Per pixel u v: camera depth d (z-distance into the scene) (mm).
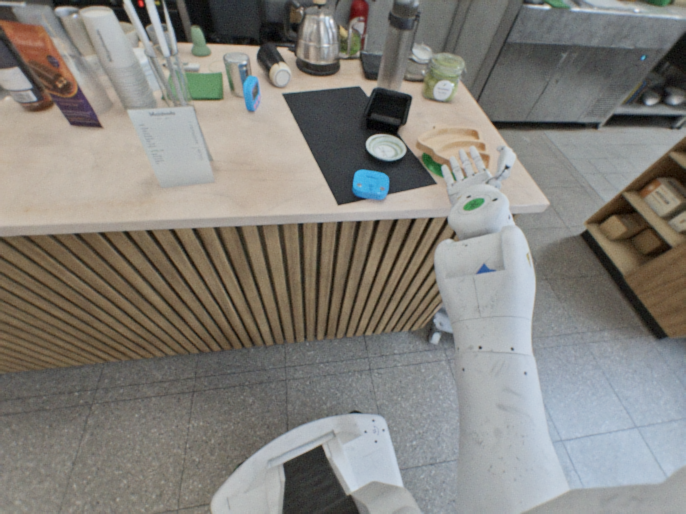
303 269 871
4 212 528
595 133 2837
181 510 1051
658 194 1596
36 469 1079
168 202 576
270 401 1274
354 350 1433
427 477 1170
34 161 606
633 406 1400
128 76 664
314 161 686
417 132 795
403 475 1167
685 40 2534
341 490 470
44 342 992
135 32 855
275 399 1280
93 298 807
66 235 598
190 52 940
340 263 830
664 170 1585
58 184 577
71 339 1001
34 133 655
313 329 1237
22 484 1052
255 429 1210
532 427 265
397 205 628
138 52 761
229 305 951
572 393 1409
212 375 1313
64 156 622
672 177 1645
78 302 813
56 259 666
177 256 704
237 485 811
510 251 311
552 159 2520
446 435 1260
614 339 1595
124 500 1052
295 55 943
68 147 639
